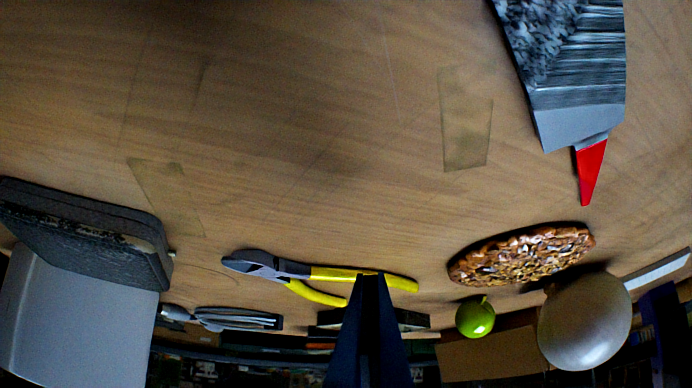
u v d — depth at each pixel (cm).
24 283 15.9
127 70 6.4
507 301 29.1
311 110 7.7
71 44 5.5
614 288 17.2
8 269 17.1
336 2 5.3
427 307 29.0
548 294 21.2
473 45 5.9
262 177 10.3
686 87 5.6
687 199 11.4
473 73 6.6
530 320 33.9
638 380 159.4
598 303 17.0
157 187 10.9
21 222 10.0
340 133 8.5
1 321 14.3
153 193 11.3
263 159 9.5
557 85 5.8
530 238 13.2
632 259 20.3
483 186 10.6
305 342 238.0
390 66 6.6
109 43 5.7
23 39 5.1
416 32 5.8
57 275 17.6
